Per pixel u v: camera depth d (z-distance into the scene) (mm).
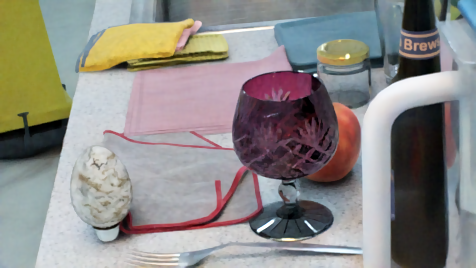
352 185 1057
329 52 1206
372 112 708
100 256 978
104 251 985
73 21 4549
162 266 954
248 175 1090
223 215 1021
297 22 1444
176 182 1071
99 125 1236
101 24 1550
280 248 964
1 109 3292
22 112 3314
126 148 1161
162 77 1337
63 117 3343
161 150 1150
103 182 959
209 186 1053
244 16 1861
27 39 3262
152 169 1113
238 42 1438
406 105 703
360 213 1007
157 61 1371
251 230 997
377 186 725
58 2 4802
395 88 703
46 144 3352
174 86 1308
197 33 1477
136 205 1029
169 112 1240
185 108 1247
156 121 1221
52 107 3335
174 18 1840
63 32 4434
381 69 1314
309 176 1052
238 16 1861
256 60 1358
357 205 1021
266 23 1483
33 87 3307
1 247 2910
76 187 967
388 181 728
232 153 1131
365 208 736
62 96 3345
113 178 963
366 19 1422
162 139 1182
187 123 1209
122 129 1220
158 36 1391
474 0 736
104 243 998
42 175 3278
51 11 4696
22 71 3283
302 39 1381
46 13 4677
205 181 1070
